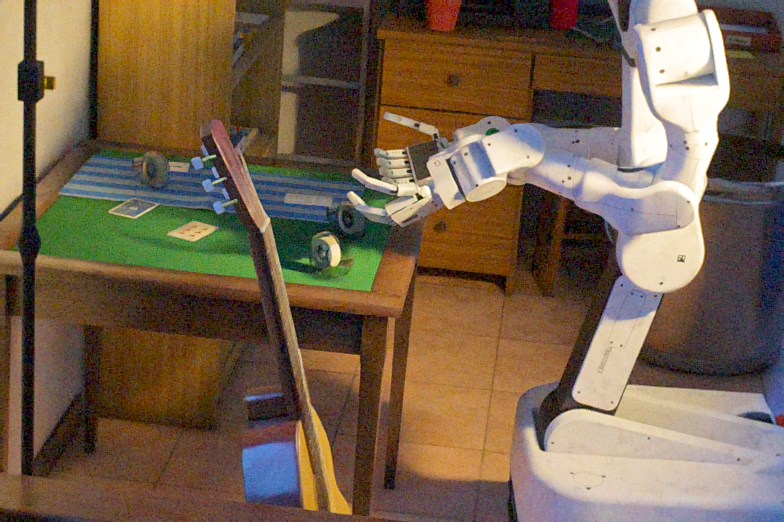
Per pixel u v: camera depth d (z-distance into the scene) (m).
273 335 2.825
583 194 3.171
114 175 3.698
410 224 3.559
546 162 3.177
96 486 2.707
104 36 3.983
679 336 4.795
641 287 3.322
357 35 5.603
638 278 3.315
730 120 5.568
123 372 4.257
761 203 4.651
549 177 3.179
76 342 4.180
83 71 3.977
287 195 3.660
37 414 3.905
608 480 3.354
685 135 3.057
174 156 3.855
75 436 4.203
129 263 3.242
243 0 4.672
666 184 3.099
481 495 4.084
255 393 2.880
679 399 3.724
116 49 3.990
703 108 3.030
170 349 4.224
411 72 5.048
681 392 3.759
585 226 5.722
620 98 5.582
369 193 3.722
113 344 4.235
